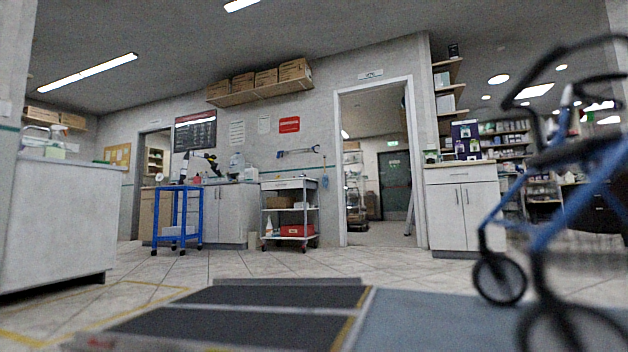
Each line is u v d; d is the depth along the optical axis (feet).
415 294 3.635
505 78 13.752
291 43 10.360
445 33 10.060
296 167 11.203
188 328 3.113
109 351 2.869
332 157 10.622
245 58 11.294
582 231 12.254
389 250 9.025
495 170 7.063
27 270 4.828
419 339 2.442
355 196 24.916
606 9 7.719
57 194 5.322
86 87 13.424
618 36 1.794
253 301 3.870
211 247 10.634
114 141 16.392
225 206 10.369
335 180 10.452
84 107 15.957
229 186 10.414
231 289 4.699
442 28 9.763
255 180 11.363
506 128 20.277
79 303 4.759
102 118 17.201
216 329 2.993
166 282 5.952
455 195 7.358
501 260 3.182
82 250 5.641
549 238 1.769
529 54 11.727
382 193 24.317
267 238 9.504
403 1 8.388
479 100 16.955
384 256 8.035
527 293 4.509
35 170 5.041
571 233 11.710
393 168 24.204
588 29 10.107
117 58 10.885
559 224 1.757
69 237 5.449
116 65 11.501
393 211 23.746
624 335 1.559
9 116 4.664
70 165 5.564
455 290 4.779
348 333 2.548
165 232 9.721
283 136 11.645
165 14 8.604
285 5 8.390
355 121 20.415
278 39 10.085
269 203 9.970
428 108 9.426
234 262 7.892
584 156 2.064
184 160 10.409
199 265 7.634
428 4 8.551
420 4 8.540
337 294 3.768
